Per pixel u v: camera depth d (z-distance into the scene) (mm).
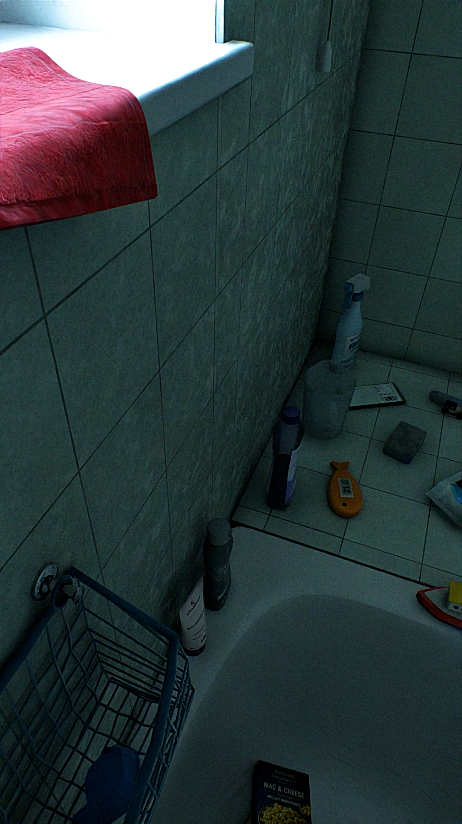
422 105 1147
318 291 1405
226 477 986
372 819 1099
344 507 1118
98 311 428
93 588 494
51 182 282
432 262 1338
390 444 1240
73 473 458
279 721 1165
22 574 425
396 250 1352
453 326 1419
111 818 536
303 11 705
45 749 553
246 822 1054
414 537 1096
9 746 479
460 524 1102
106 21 534
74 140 302
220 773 1072
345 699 1126
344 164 1273
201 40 515
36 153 280
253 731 1140
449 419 1356
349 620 1018
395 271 1385
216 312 694
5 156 266
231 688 987
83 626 561
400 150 1214
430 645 980
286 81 714
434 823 1086
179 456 707
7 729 459
